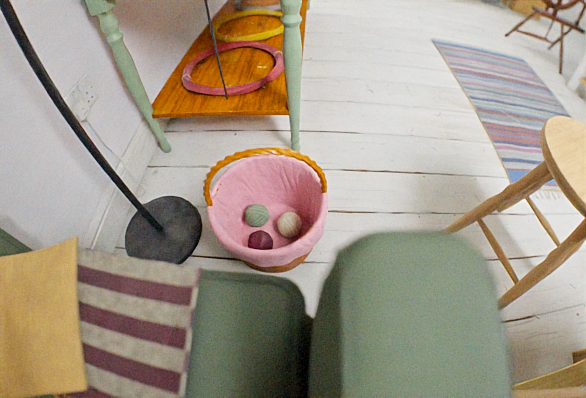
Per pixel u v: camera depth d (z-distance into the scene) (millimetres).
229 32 1229
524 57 1672
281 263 627
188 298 293
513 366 575
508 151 1043
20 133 427
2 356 211
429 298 149
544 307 664
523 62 1602
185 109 870
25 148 447
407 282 155
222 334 283
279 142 1051
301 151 1024
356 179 951
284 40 652
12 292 258
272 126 1104
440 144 1058
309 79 1305
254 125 1109
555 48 1954
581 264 733
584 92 1483
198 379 250
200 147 1040
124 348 256
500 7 2520
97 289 295
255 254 583
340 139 1062
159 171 972
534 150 1055
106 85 721
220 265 771
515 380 551
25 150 447
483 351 128
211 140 1061
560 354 568
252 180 791
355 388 130
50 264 297
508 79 1416
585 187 357
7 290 256
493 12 2320
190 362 260
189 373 253
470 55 1557
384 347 135
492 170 984
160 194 912
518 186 536
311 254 794
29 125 451
